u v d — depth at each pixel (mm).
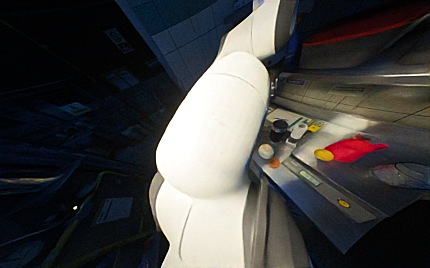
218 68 95
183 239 99
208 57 920
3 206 723
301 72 530
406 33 464
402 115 574
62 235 740
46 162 868
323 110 749
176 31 732
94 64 2149
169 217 111
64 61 1969
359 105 637
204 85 85
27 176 731
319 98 750
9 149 819
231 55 111
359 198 465
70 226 764
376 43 483
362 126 660
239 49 242
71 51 2002
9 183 700
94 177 1023
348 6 515
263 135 864
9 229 701
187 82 951
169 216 111
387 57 419
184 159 60
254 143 85
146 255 1000
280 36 203
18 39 1844
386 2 468
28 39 1860
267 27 199
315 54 590
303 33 642
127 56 2251
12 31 1809
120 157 2731
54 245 748
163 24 689
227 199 83
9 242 665
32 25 1818
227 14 829
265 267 70
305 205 539
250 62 97
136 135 2876
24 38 1850
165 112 3000
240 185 88
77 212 796
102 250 803
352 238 467
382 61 414
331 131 726
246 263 73
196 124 66
